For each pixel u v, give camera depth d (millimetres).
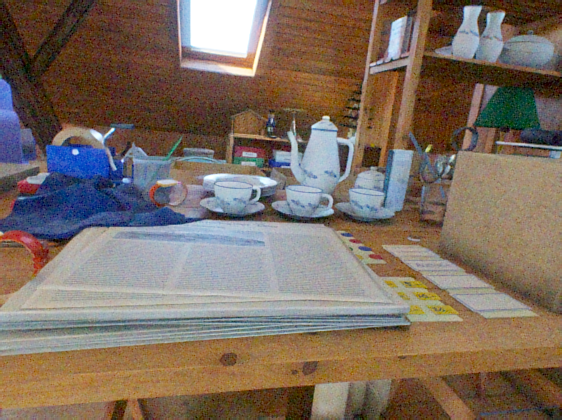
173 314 325
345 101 4257
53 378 268
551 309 454
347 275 434
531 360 374
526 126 1623
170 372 288
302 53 3467
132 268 396
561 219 447
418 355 339
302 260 468
